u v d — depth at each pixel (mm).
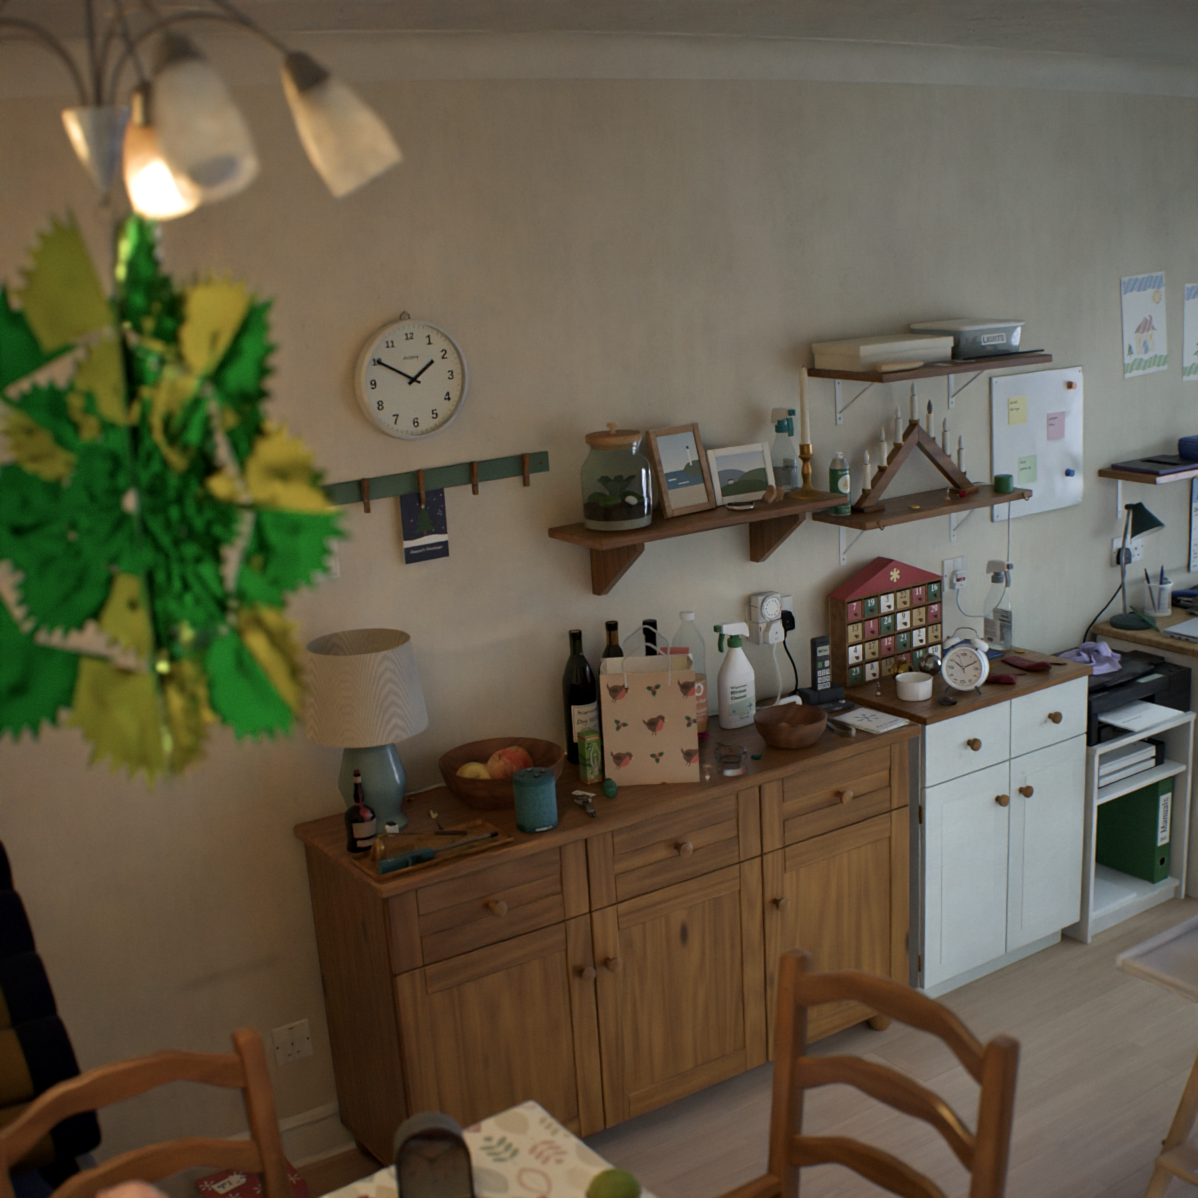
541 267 3427
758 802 3496
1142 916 4430
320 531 1207
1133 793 4498
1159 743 4414
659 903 3391
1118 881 4531
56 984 3102
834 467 3895
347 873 3101
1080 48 3971
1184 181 4587
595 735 3441
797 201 3783
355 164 1295
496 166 3321
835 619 4005
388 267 3228
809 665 4072
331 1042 3447
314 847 3229
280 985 3390
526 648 3586
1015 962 4223
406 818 3275
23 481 1278
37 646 1309
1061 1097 3553
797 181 3772
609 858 3294
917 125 3953
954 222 4083
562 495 3565
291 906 3371
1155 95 4451
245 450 1225
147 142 1405
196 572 1301
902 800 3752
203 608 1311
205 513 1284
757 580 3924
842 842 3665
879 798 3707
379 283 3224
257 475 1232
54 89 2776
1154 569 4811
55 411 1276
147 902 3184
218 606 1297
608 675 3372
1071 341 4416
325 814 3378
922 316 4076
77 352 2905
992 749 3932
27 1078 2095
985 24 3406
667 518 3585
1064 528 4536
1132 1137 3365
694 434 3639
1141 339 4586
